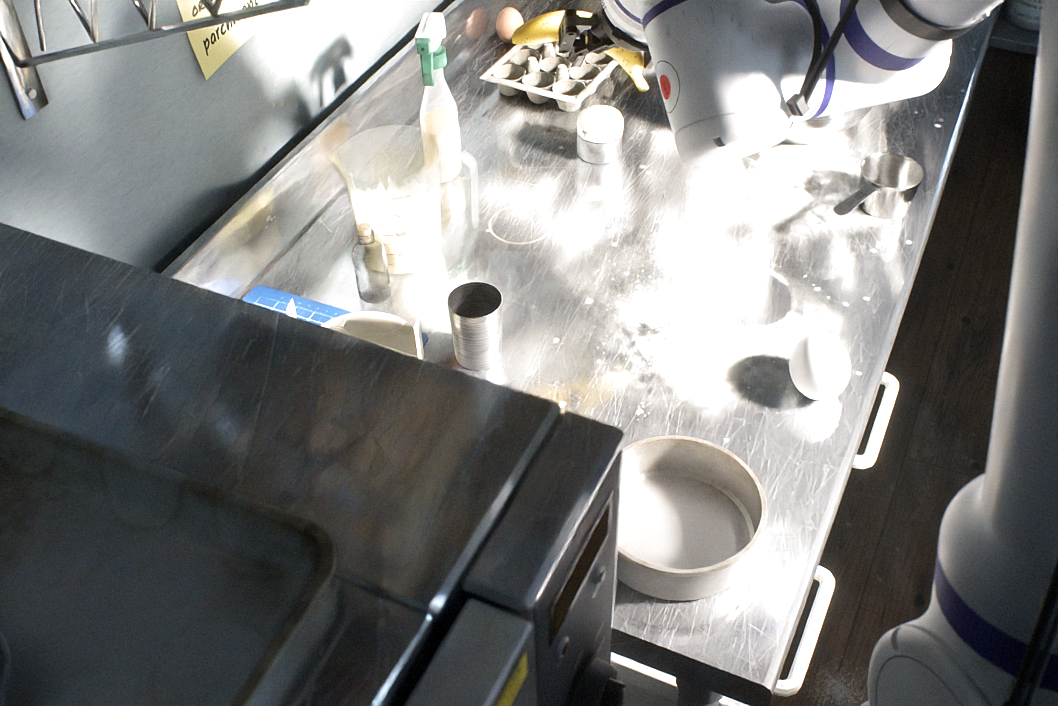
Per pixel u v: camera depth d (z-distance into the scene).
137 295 0.722
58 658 0.527
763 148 0.914
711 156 0.890
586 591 0.658
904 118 1.533
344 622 0.539
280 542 0.558
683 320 1.251
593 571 0.659
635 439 1.127
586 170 1.468
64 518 0.589
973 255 2.708
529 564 0.564
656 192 1.427
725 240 1.351
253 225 1.299
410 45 1.527
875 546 2.103
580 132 1.456
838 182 1.429
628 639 0.973
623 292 1.290
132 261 1.187
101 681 0.518
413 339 1.241
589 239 1.363
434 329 1.257
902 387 2.398
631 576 0.983
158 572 0.562
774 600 0.984
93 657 0.527
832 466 1.091
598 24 1.062
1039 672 0.523
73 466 0.602
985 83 3.285
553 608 0.589
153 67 1.126
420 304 1.288
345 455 0.616
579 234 1.370
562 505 0.590
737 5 0.849
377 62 1.530
